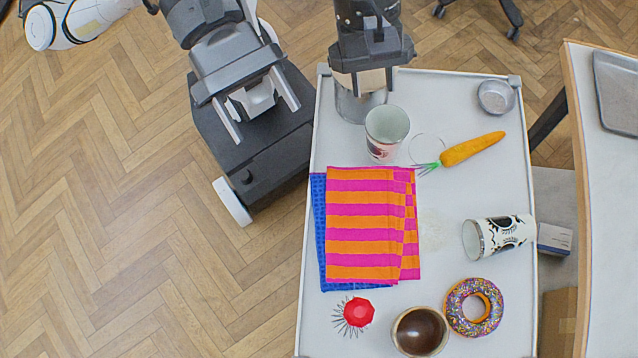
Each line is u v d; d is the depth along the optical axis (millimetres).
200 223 1631
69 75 1937
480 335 633
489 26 1946
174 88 1868
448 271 704
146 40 1985
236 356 1438
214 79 482
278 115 1604
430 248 720
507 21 1958
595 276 682
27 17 531
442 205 748
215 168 1716
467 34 1928
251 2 982
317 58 1896
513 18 1832
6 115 1876
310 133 1547
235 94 1229
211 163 1724
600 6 2012
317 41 1932
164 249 1595
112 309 1503
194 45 508
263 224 1624
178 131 1785
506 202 745
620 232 709
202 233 1616
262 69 507
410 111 819
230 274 1554
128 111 1834
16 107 1890
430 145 791
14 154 1781
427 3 2005
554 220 1377
